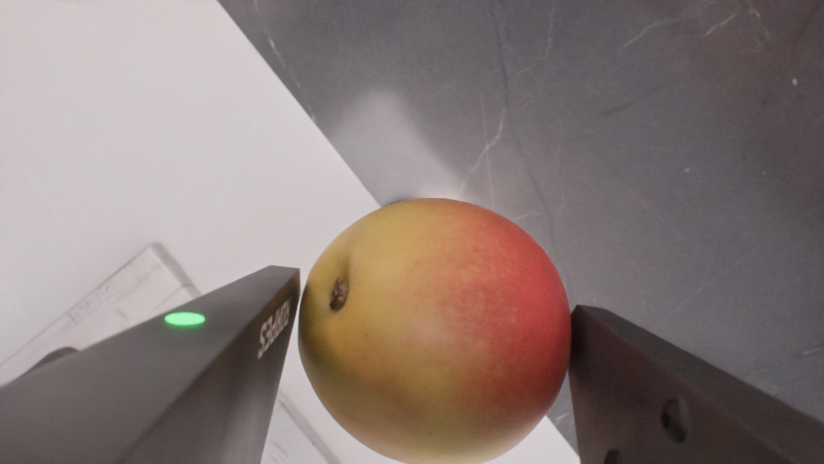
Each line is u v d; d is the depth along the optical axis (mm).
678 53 314
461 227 108
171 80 314
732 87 316
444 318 98
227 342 67
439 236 106
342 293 111
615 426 95
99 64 314
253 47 314
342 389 105
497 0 312
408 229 108
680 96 316
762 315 324
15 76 314
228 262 321
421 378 98
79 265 321
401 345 98
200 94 315
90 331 310
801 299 323
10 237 319
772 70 315
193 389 55
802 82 316
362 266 106
